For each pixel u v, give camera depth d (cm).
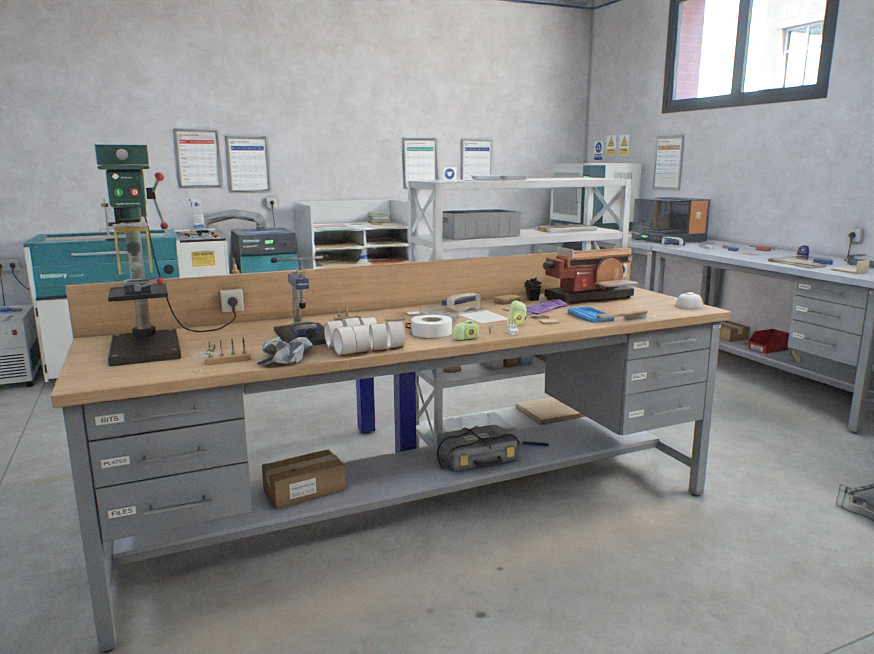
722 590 242.7
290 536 278.8
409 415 316.5
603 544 272.1
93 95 505.0
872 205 425.3
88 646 215.7
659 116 591.0
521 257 318.0
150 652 213.0
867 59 418.9
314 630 222.7
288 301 276.9
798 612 230.8
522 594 240.9
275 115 561.3
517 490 317.1
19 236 505.8
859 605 234.3
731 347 490.0
